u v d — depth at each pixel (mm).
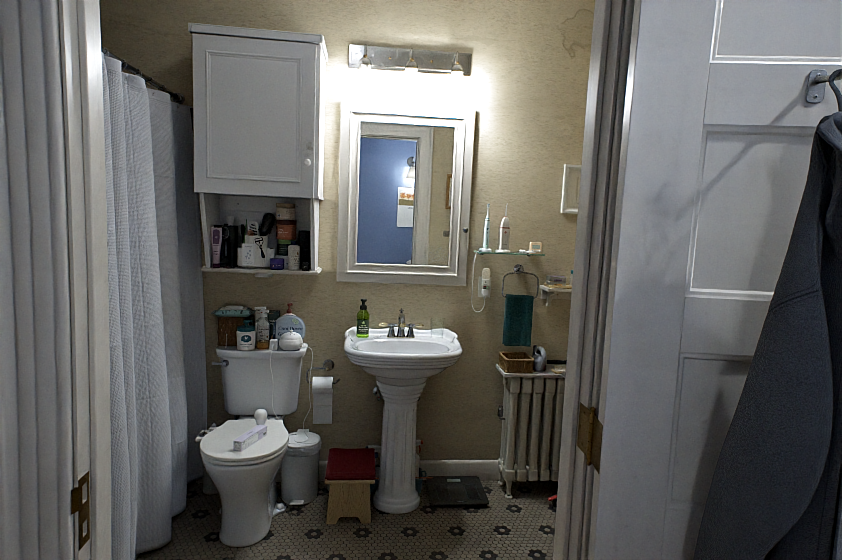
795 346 794
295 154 2529
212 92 2461
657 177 899
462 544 2509
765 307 917
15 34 853
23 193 880
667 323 925
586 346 1051
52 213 892
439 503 2798
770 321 824
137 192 2166
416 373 2590
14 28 852
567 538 1110
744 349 926
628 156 897
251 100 2481
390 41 2811
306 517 2672
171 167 2468
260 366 2730
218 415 2945
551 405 2917
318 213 2844
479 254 2989
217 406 2939
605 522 968
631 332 929
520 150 2945
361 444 3046
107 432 1058
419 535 2562
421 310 2992
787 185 903
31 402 919
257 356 2707
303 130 2524
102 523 1029
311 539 2497
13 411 916
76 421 946
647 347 931
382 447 2769
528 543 2540
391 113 2824
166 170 2441
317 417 2971
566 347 3103
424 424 3070
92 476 998
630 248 914
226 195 2796
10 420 917
